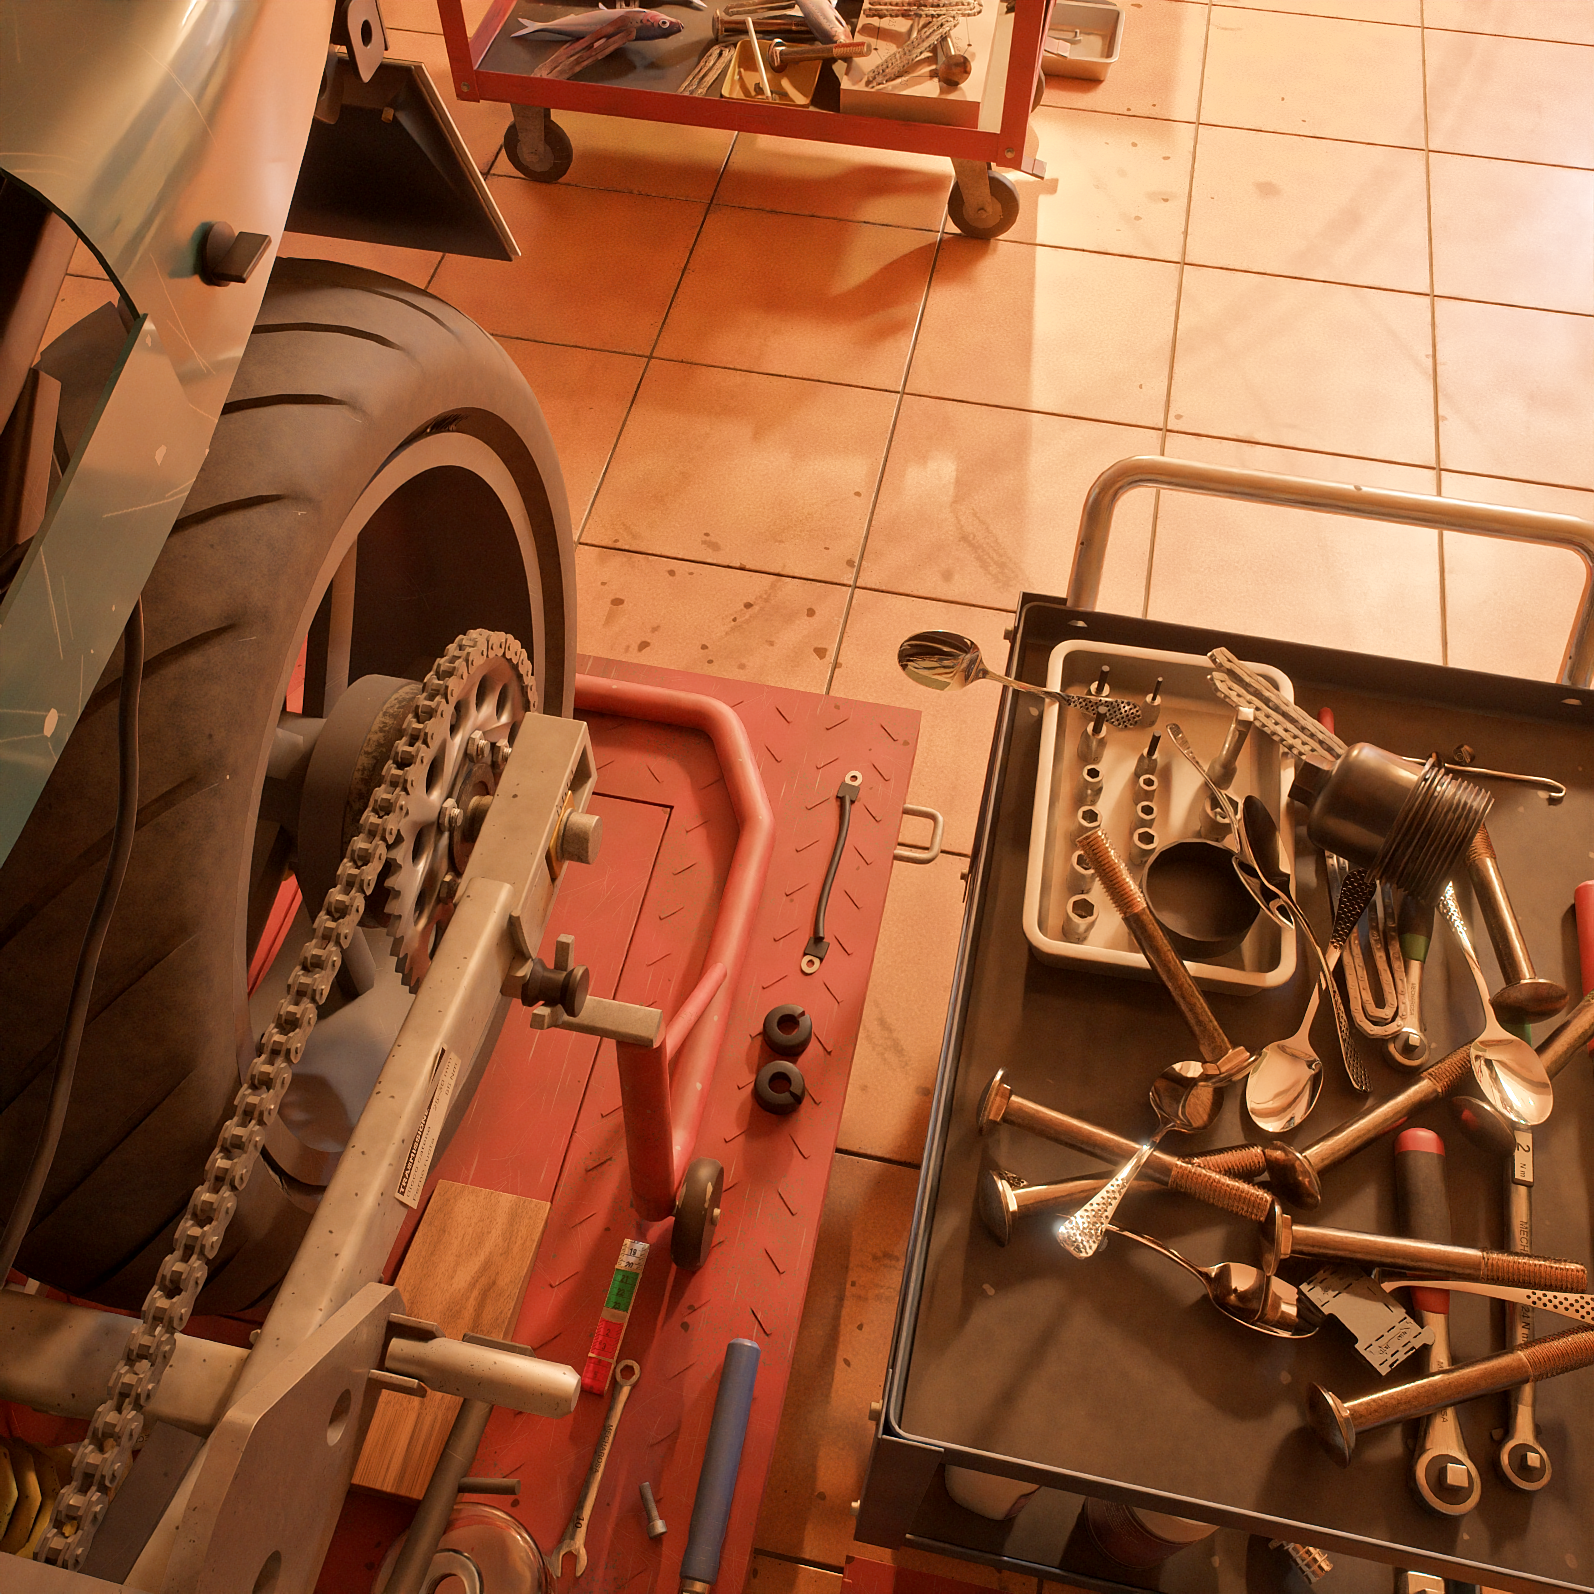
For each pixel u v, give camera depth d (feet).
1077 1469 2.477
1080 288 6.663
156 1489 2.029
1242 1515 2.336
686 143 7.275
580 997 2.913
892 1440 2.381
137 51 1.444
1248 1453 2.489
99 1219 2.285
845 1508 3.937
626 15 6.663
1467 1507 2.392
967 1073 2.864
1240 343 6.457
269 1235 2.548
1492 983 2.964
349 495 2.370
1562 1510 2.440
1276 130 7.314
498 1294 3.526
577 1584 3.260
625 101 6.446
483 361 2.834
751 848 4.165
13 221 1.485
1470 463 6.051
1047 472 6.033
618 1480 3.374
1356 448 6.101
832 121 6.318
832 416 6.218
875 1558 3.872
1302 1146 2.781
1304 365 6.378
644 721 4.544
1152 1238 2.636
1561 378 6.327
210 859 2.136
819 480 6.014
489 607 3.527
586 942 4.130
